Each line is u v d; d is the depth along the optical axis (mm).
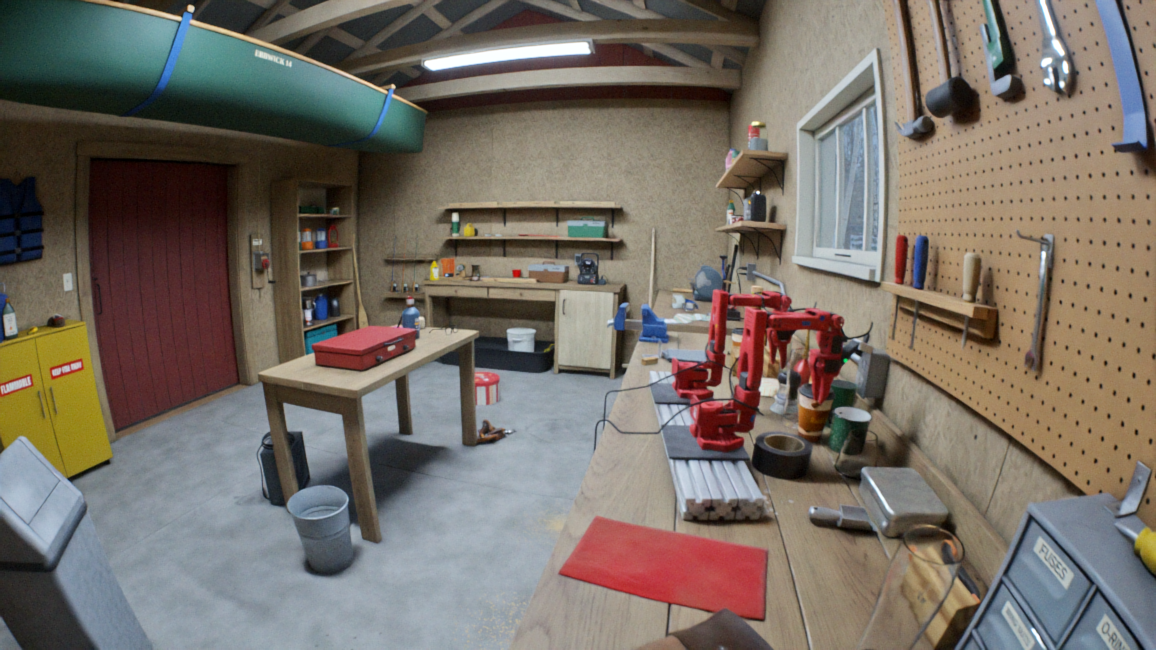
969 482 530
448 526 2072
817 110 1380
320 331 4396
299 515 1702
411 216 5126
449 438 3050
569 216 4689
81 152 1891
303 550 1761
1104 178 228
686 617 465
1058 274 336
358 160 5147
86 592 711
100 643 673
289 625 1318
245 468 2389
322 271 4779
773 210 2276
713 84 3250
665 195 4407
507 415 3489
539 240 4818
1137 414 189
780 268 2111
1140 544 119
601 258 4697
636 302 4699
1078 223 288
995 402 470
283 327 4141
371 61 2963
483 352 4638
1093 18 159
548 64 4396
